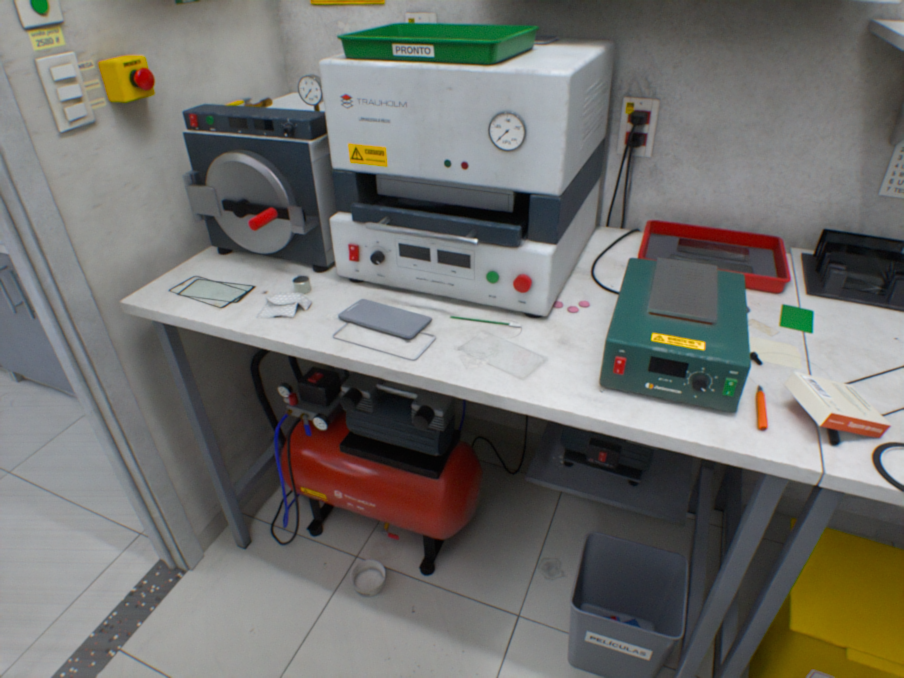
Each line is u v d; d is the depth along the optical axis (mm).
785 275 1063
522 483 1745
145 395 1270
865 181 1112
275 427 1465
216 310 1062
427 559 1502
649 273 950
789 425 777
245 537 1553
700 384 766
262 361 1639
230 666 1302
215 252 1267
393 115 934
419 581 1480
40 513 1672
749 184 1201
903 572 1046
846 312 1010
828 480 709
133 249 1165
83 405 1225
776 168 1165
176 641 1351
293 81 1487
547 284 955
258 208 1096
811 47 1031
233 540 1592
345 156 1011
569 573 1489
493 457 1836
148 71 1024
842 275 1018
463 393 872
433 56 865
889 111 1034
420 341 964
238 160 1069
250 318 1036
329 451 1441
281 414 1778
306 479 1461
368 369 925
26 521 1648
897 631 953
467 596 1443
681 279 906
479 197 971
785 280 1039
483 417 1872
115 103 1057
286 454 1473
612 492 1447
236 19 1285
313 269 1176
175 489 1413
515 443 1878
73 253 1033
